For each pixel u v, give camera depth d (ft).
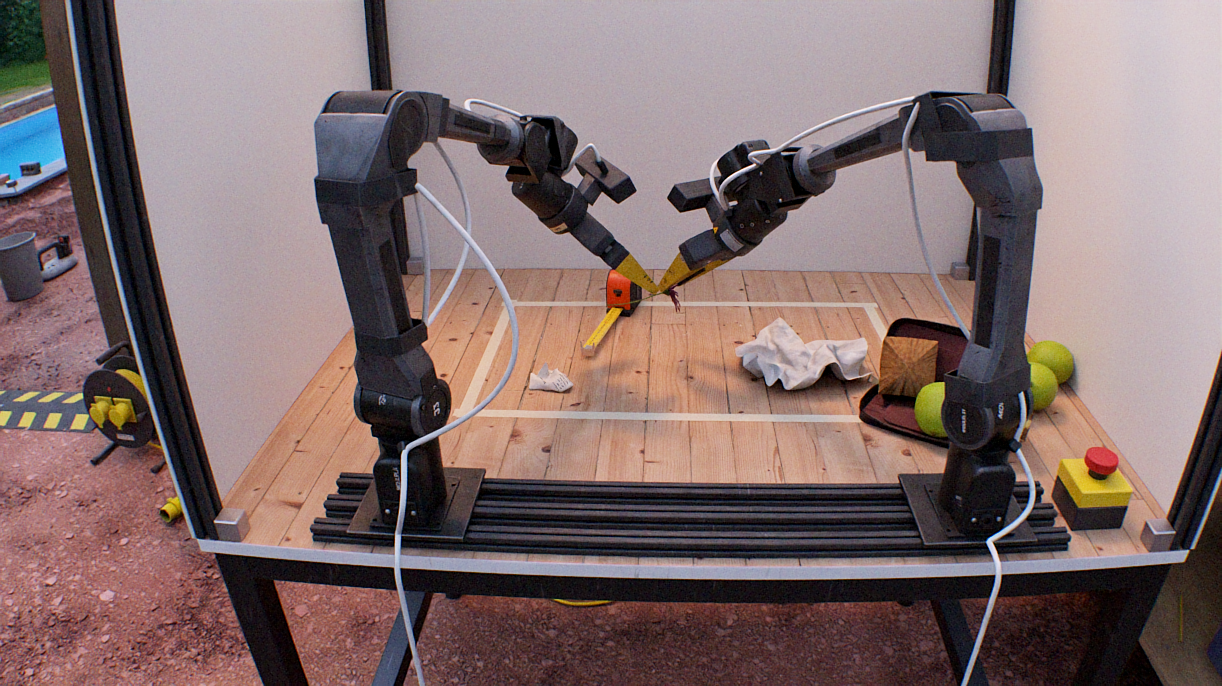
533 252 5.186
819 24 4.457
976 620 5.887
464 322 4.537
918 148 2.504
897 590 2.807
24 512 7.113
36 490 7.441
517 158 3.124
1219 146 2.459
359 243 2.374
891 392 3.591
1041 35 3.911
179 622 5.958
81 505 7.258
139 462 7.963
